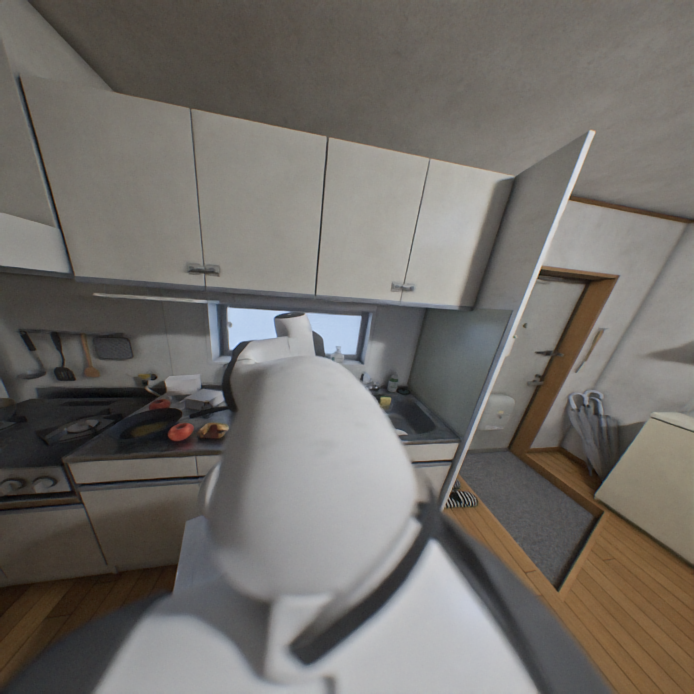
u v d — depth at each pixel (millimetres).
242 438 92
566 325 1483
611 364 1494
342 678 56
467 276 767
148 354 1013
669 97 572
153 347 1006
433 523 76
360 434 86
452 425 881
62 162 510
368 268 704
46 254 534
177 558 844
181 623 69
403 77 570
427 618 68
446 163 635
